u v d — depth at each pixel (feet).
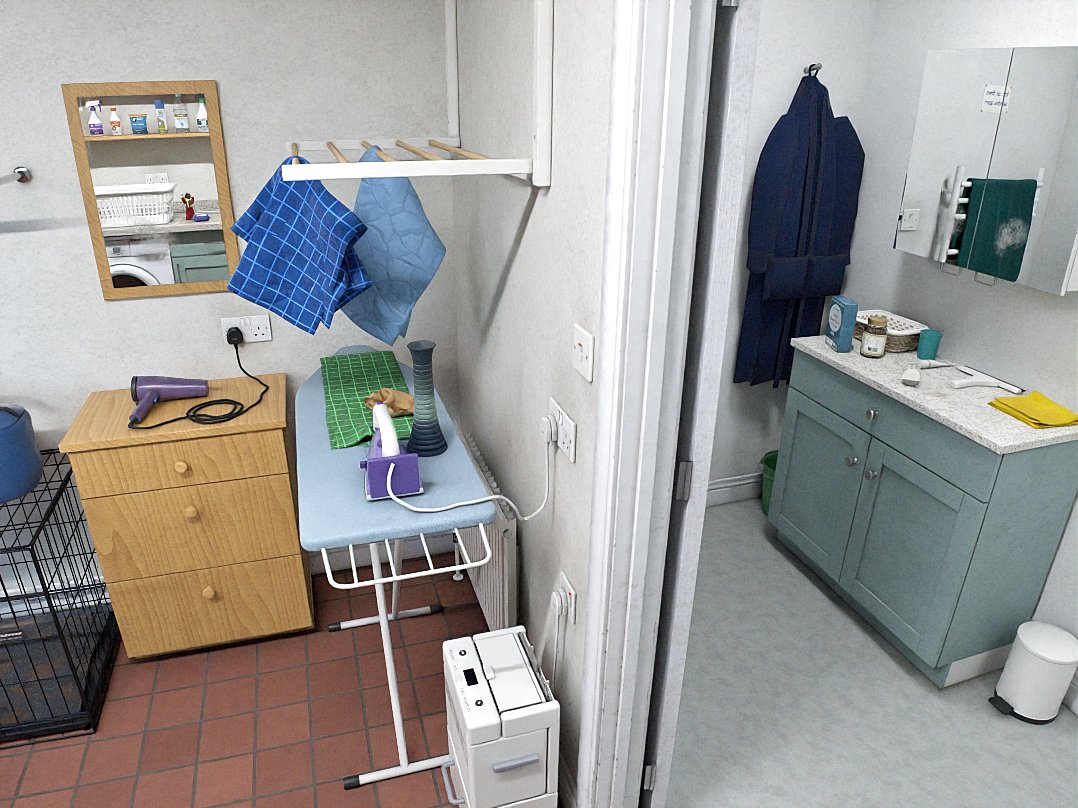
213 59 6.356
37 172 6.254
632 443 3.978
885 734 6.491
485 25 5.578
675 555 4.580
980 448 6.035
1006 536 6.350
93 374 7.074
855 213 8.607
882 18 8.045
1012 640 7.100
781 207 8.293
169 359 7.253
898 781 6.017
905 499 6.969
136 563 6.646
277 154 6.835
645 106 3.269
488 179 6.022
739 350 9.165
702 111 3.361
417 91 7.002
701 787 6.000
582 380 4.423
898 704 6.823
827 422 7.939
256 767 6.115
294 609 7.366
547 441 4.934
